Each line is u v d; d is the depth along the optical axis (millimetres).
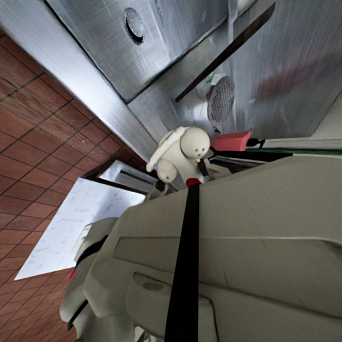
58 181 715
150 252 55
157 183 129
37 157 614
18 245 714
